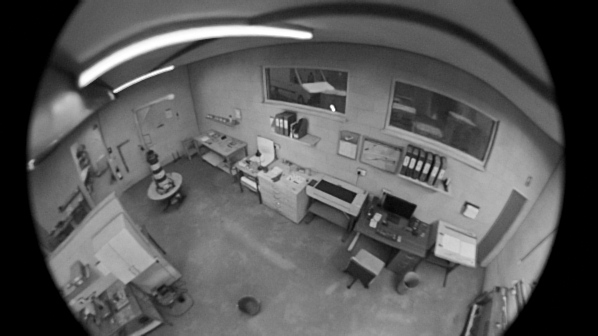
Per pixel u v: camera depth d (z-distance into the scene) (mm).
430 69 1557
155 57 1079
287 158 3881
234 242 3109
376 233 2383
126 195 3899
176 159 5675
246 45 2344
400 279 2271
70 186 1581
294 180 3328
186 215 3585
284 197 3308
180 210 3696
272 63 2951
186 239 3038
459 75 1305
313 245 3083
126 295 934
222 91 4225
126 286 1094
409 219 2394
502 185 1212
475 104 1297
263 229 3401
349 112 2575
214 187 4450
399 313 1716
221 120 4529
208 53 2580
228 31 664
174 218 3466
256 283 2436
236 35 1209
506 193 1140
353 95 2408
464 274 1775
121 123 3487
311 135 3215
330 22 856
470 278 1589
